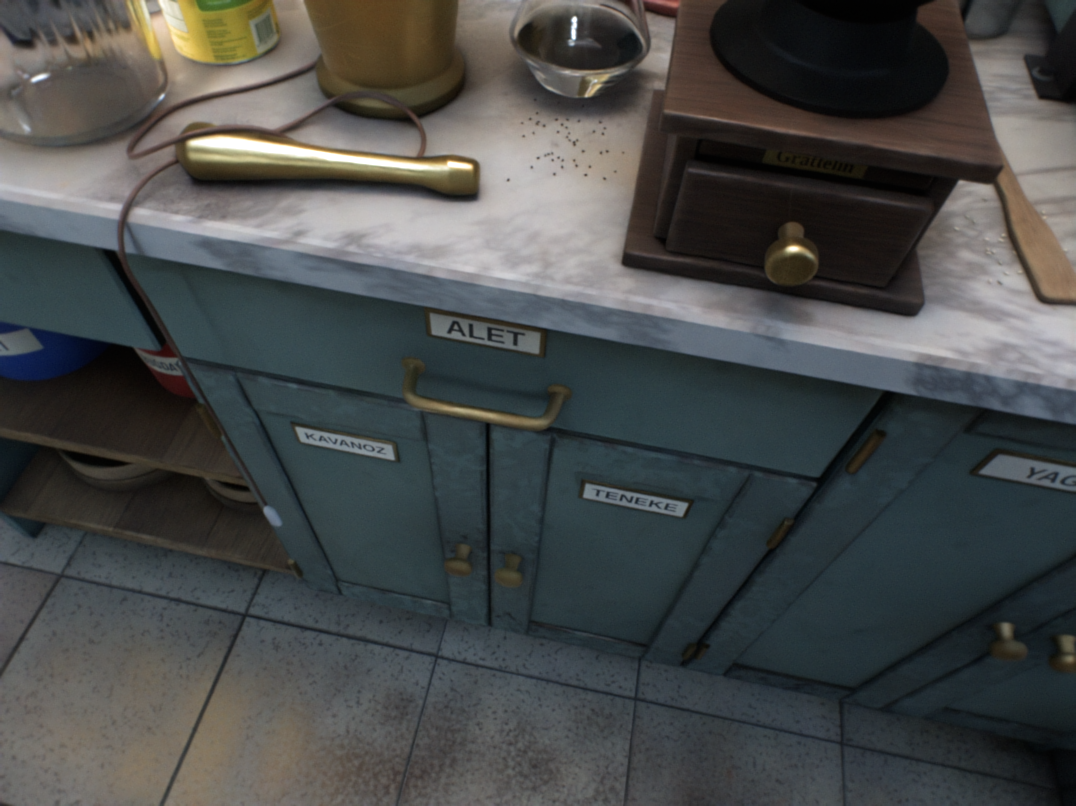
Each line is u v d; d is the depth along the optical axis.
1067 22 0.549
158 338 0.578
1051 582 0.605
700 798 0.980
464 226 0.431
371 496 0.737
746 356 0.416
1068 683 0.780
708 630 0.868
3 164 0.442
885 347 0.394
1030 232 0.446
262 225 0.423
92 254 0.498
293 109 0.489
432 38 0.458
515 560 0.773
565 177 0.462
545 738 1.014
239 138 0.422
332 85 0.484
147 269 0.500
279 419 0.644
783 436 0.514
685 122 0.344
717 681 1.070
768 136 0.341
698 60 0.369
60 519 1.045
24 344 0.814
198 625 1.078
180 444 0.829
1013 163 0.496
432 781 0.976
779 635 0.828
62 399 0.856
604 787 0.982
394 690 1.040
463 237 0.426
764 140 0.343
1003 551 0.589
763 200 0.369
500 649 1.081
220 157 0.422
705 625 0.833
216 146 0.420
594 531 0.704
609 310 0.407
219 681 1.035
